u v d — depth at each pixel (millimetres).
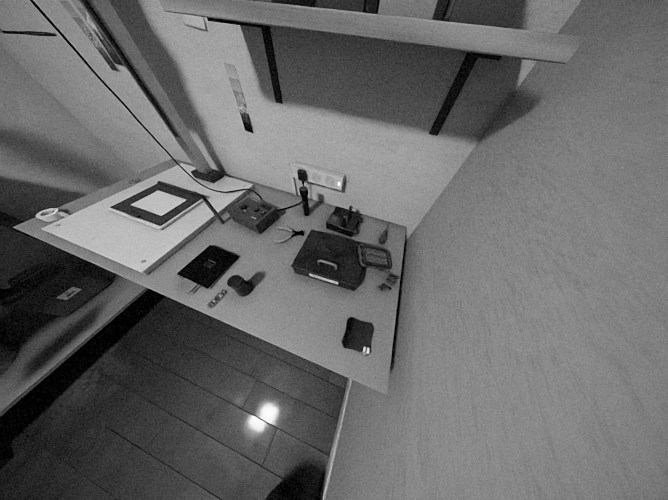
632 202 131
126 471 724
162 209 594
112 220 559
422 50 328
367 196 645
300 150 588
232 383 930
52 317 870
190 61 485
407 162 499
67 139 888
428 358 318
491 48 198
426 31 204
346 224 637
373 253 523
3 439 749
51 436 765
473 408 201
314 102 459
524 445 146
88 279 902
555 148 208
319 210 712
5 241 819
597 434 112
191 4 257
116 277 1027
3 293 708
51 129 838
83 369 914
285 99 478
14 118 750
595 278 137
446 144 432
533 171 228
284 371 981
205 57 464
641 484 93
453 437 214
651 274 112
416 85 368
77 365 922
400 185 563
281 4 227
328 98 441
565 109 212
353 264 496
